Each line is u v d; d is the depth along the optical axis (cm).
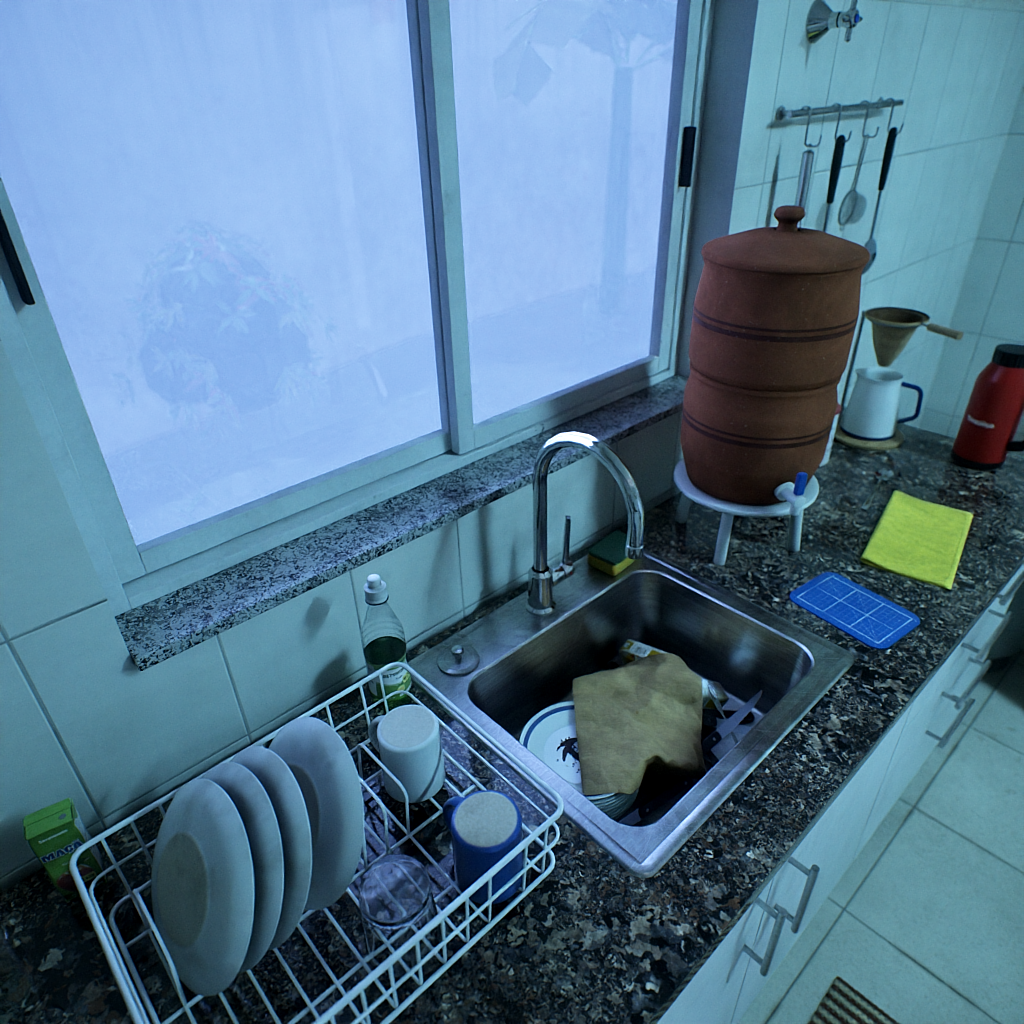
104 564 87.1
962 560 133.1
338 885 72.8
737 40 122.2
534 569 119.7
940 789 195.3
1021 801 191.5
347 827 72.4
